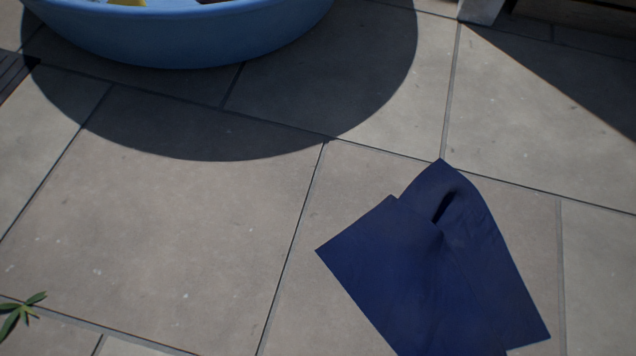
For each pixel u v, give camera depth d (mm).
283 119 903
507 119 947
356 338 686
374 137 896
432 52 1041
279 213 789
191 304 694
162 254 734
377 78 984
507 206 832
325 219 790
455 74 1008
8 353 639
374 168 856
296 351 669
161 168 821
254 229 770
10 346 644
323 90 953
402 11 1113
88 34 818
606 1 1048
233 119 893
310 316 698
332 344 678
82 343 653
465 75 1008
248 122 892
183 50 842
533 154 901
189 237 753
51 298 684
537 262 775
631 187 875
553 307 734
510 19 1127
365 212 803
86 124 866
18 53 943
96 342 656
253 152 854
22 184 784
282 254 749
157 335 667
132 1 955
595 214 836
